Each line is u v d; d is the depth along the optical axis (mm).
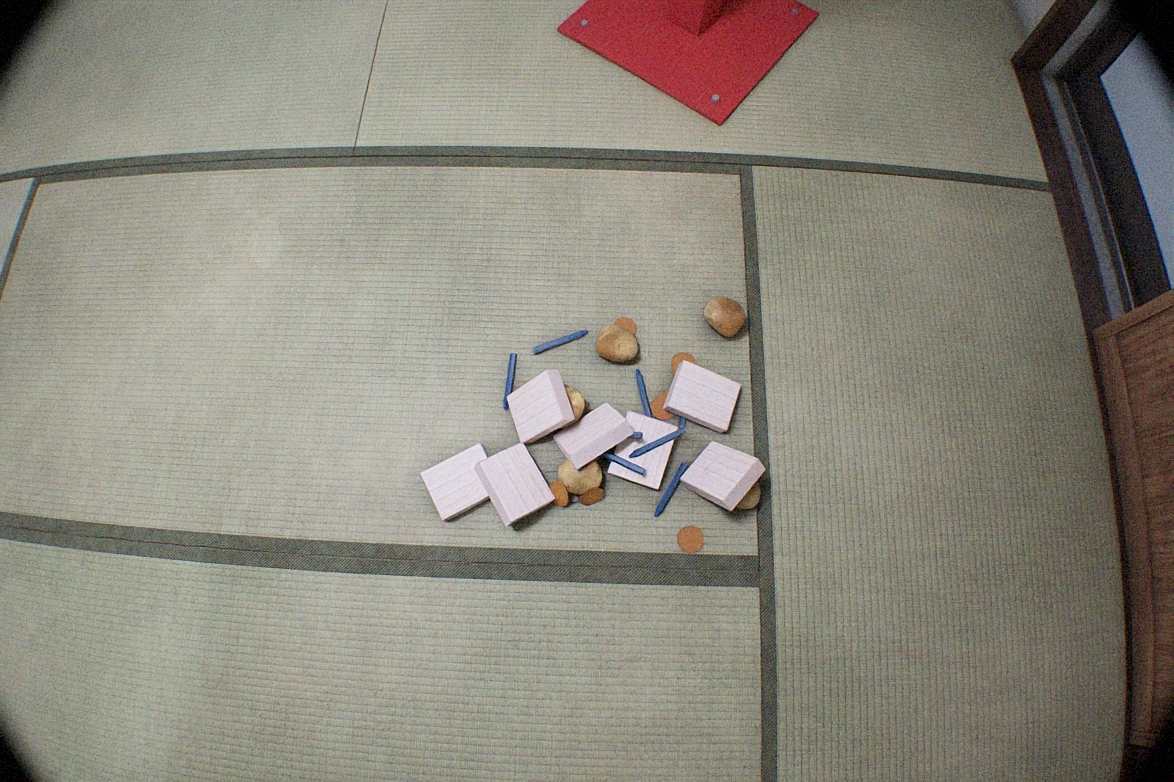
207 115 1357
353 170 1308
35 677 1014
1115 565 1081
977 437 1152
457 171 1306
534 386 1093
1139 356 1082
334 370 1184
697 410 1119
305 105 1359
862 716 1017
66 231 1276
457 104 1355
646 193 1292
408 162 1312
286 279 1237
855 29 1431
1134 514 1072
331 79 1379
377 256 1251
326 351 1195
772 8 1429
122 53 1425
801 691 1030
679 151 1321
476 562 1093
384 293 1228
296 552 1090
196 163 1319
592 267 1245
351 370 1184
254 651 1042
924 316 1220
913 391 1176
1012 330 1213
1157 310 1024
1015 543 1096
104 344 1199
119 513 1105
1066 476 1130
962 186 1307
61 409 1161
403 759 998
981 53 1423
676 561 1089
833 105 1362
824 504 1117
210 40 1425
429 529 1103
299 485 1123
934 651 1045
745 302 1225
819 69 1392
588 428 1094
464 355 1193
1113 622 1051
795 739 1008
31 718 990
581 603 1070
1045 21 1258
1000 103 1378
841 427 1157
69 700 1006
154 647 1039
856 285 1237
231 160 1322
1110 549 1090
